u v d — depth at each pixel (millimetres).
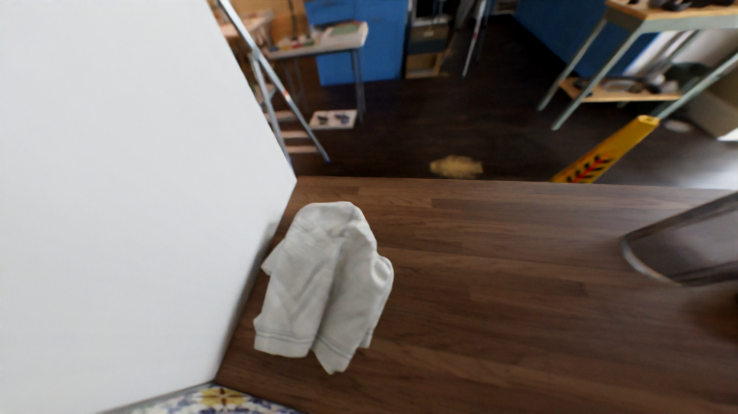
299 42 1640
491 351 210
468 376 201
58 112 106
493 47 2784
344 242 269
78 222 117
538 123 1735
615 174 1334
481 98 2083
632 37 1121
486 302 236
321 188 385
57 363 112
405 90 2414
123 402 146
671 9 998
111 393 138
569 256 251
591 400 179
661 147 1406
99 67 120
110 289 135
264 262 289
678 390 174
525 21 2840
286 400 211
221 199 224
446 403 192
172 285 177
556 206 293
